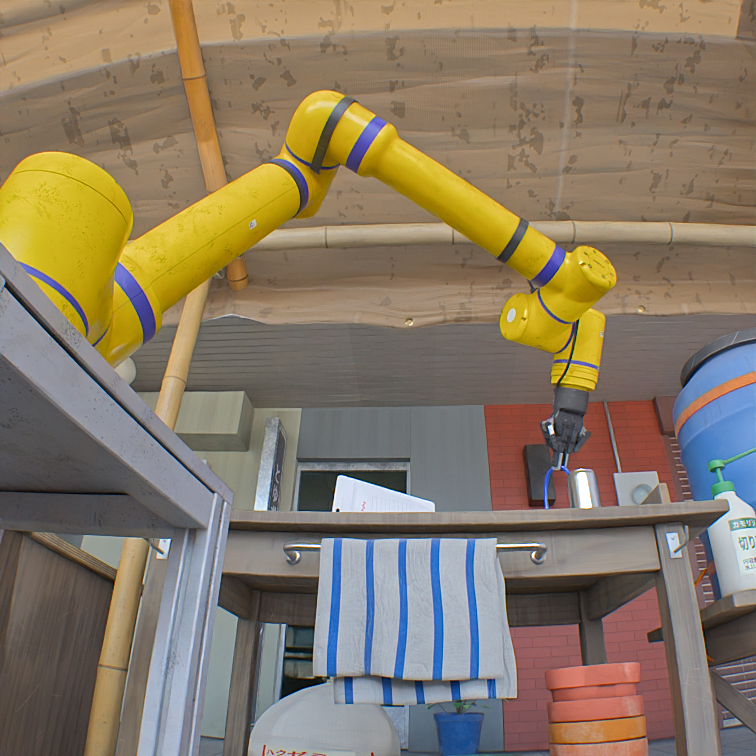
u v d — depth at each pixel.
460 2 1.061
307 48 1.164
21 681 0.822
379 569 0.710
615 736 0.653
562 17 1.056
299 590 1.195
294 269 1.553
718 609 0.810
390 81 1.181
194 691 0.440
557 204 1.343
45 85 1.223
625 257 1.442
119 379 0.385
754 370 1.040
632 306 1.404
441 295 1.480
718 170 1.255
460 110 1.200
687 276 1.435
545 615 1.140
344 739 0.872
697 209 1.331
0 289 0.275
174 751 0.390
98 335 0.636
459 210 0.975
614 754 0.639
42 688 0.875
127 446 0.391
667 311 1.388
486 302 1.455
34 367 0.302
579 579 1.058
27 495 0.566
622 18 1.042
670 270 1.447
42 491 0.568
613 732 0.656
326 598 0.696
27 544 0.896
